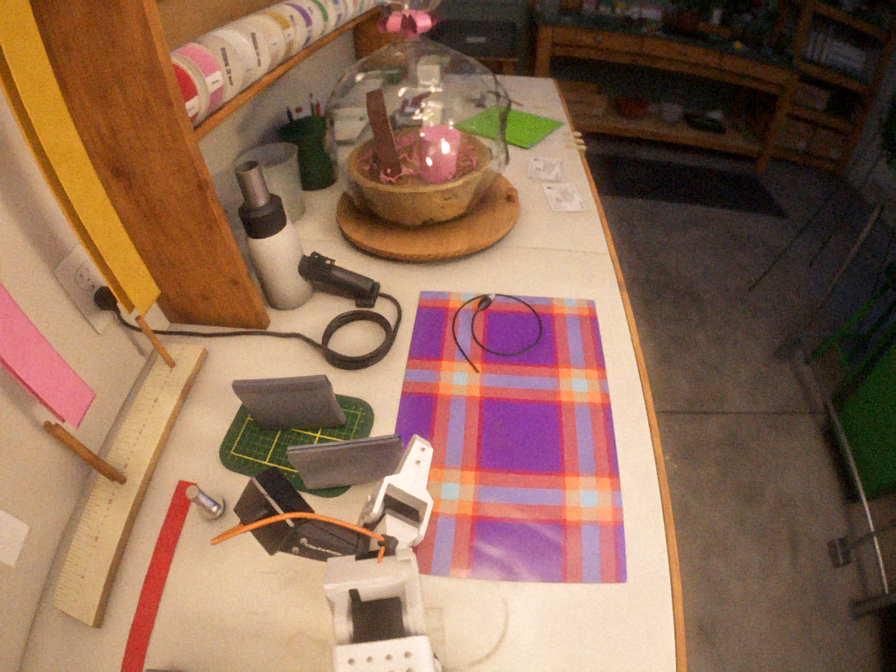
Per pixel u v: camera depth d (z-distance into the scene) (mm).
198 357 556
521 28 2906
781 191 2633
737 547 1116
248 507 247
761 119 2910
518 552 398
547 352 569
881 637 785
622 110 2856
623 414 501
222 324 608
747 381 1544
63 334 410
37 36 190
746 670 852
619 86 3143
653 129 2758
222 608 354
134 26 286
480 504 434
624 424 492
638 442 475
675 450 1370
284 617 353
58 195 268
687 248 2128
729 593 1022
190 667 308
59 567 354
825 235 2270
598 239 736
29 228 345
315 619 354
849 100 2474
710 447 1366
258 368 561
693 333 1727
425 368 556
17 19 167
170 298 575
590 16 2516
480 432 492
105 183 424
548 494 439
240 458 467
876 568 952
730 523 1173
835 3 1927
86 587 333
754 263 2051
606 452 468
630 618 345
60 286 402
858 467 1094
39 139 236
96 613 317
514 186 860
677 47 2253
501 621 353
